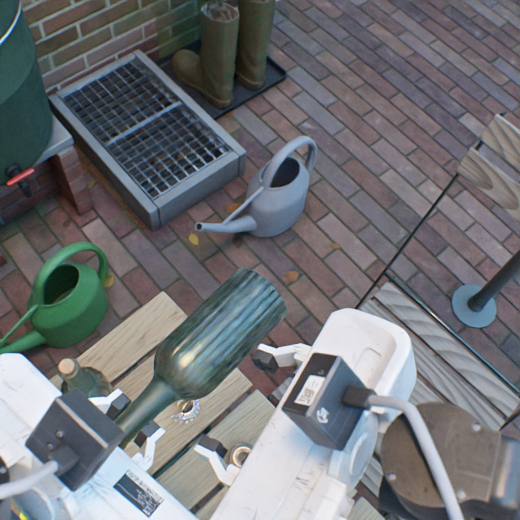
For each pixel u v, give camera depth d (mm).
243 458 763
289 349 454
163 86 1835
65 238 1679
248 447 762
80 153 1821
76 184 1586
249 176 1823
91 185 1767
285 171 1731
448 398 1038
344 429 334
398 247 1745
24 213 1709
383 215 1793
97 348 818
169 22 1917
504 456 284
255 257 1694
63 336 1465
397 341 411
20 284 1604
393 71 2085
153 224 1669
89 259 1659
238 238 1717
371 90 2032
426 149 1927
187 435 771
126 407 462
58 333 1441
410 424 300
